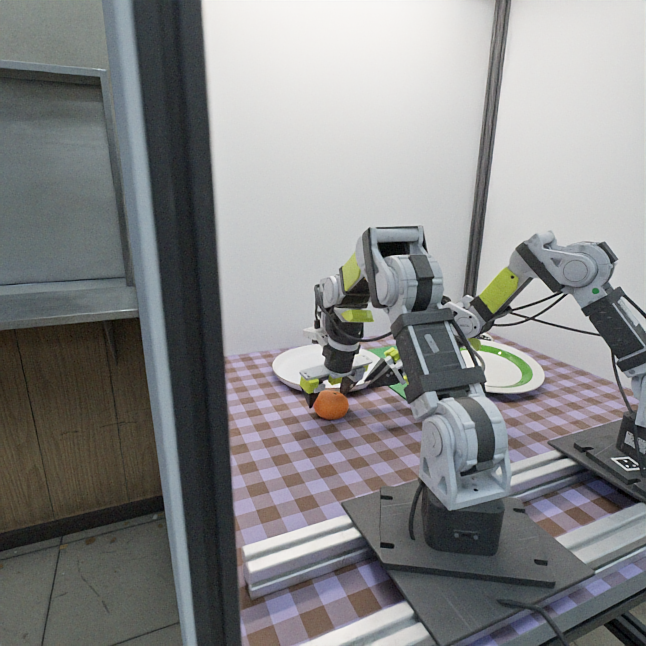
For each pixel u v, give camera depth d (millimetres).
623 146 965
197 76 195
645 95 914
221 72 982
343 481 684
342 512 619
